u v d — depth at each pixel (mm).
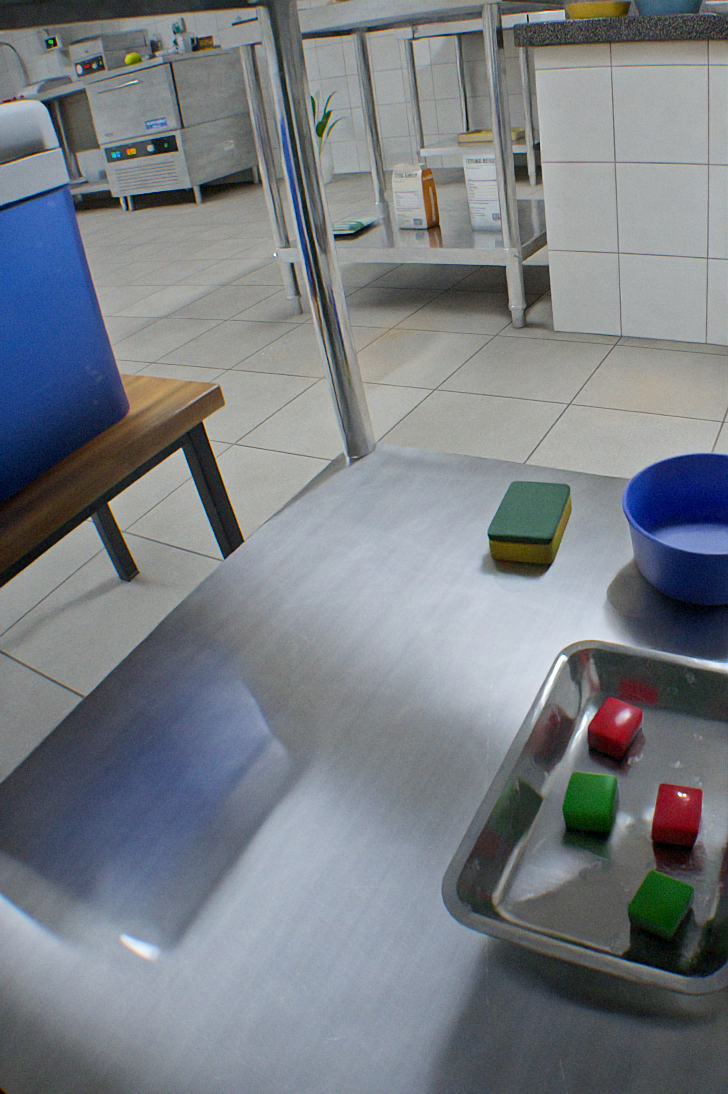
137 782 489
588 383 1496
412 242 1794
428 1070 329
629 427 1332
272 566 716
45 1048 319
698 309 1601
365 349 1728
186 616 653
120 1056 321
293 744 527
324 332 805
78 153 4926
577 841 453
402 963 383
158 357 1810
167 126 3660
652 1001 361
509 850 443
